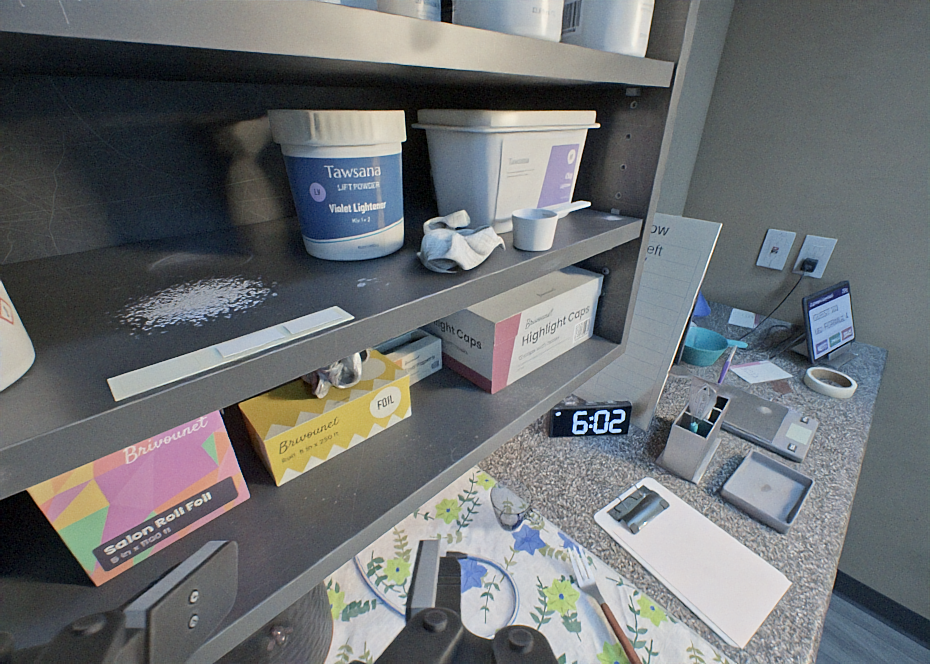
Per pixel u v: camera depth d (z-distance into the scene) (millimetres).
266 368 220
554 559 608
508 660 81
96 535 268
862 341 1180
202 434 296
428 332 524
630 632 524
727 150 1256
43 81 320
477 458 400
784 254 1238
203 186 416
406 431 413
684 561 603
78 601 270
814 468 767
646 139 457
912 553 1264
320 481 358
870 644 1321
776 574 587
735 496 685
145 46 155
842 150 1080
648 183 471
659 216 786
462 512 678
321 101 466
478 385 480
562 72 303
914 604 1306
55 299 277
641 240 499
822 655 1293
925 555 1243
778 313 1304
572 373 505
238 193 440
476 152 382
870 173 1058
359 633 521
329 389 386
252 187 447
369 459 380
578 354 544
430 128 394
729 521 667
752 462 775
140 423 187
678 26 403
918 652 1302
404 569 594
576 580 581
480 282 320
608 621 524
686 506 687
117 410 179
